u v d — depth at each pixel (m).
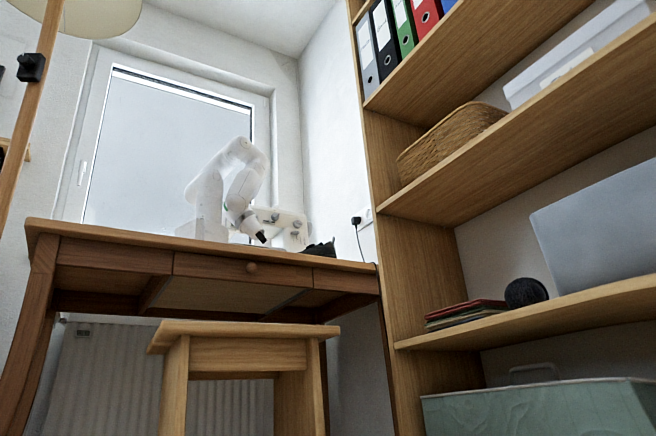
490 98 1.239
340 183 1.996
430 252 1.195
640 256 0.609
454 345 0.993
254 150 1.480
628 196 0.629
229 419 1.594
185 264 1.138
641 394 0.610
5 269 1.525
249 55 2.550
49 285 0.959
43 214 1.654
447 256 1.223
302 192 2.328
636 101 0.785
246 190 1.325
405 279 1.109
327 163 2.146
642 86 0.750
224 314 1.632
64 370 1.407
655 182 0.605
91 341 1.477
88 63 2.120
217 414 1.585
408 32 1.157
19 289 1.520
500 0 0.984
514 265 1.083
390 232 1.151
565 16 1.039
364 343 1.635
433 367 1.038
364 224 1.746
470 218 1.221
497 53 1.132
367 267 1.389
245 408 1.637
